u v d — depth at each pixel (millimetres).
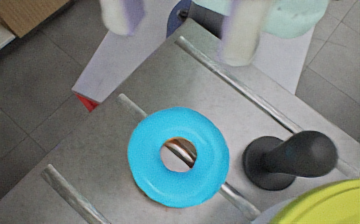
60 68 1193
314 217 161
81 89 425
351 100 1246
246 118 275
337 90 1258
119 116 266
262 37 484
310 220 160
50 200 236
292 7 277
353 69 1304
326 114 1212
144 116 265
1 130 1083
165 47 296
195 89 282
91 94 424
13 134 1081
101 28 1279
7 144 1066
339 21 1398
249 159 250
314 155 174
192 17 375
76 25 1274
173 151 257
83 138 256
